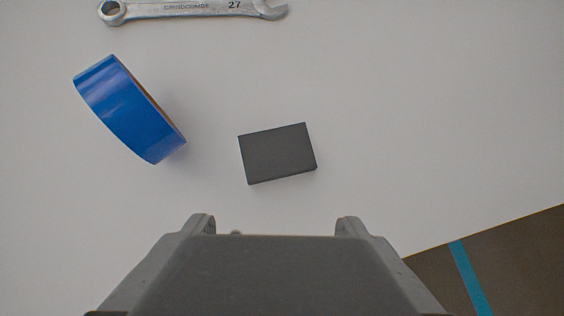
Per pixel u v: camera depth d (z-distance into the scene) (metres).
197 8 0.439
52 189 0.368
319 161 0.396
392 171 0.397
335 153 0.400
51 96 0.401
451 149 0.410
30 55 0.416
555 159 0.414
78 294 0.338
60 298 0.336
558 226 1.162
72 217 0.360
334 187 0.387
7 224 0.354
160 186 0.376
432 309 0.070
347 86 0.429
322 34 0.451
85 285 0.341
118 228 0.359
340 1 0.470
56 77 0.409
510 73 0.449
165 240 0.101
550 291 1.093
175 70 0.421
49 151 0.381
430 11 0.473
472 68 0.448
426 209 0.386
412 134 0.414
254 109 0.411
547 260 1.123
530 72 0.452
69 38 0.427
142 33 0.435
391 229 0.376
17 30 0.426
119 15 0.422
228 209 0.372
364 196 0.386
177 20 0.444
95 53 0.422
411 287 0.078
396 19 0.466
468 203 0.391
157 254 0.092
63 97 0.402
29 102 0.397
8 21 0.429
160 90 0.412
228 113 0.408
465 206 0.389
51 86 0.405
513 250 1.127
